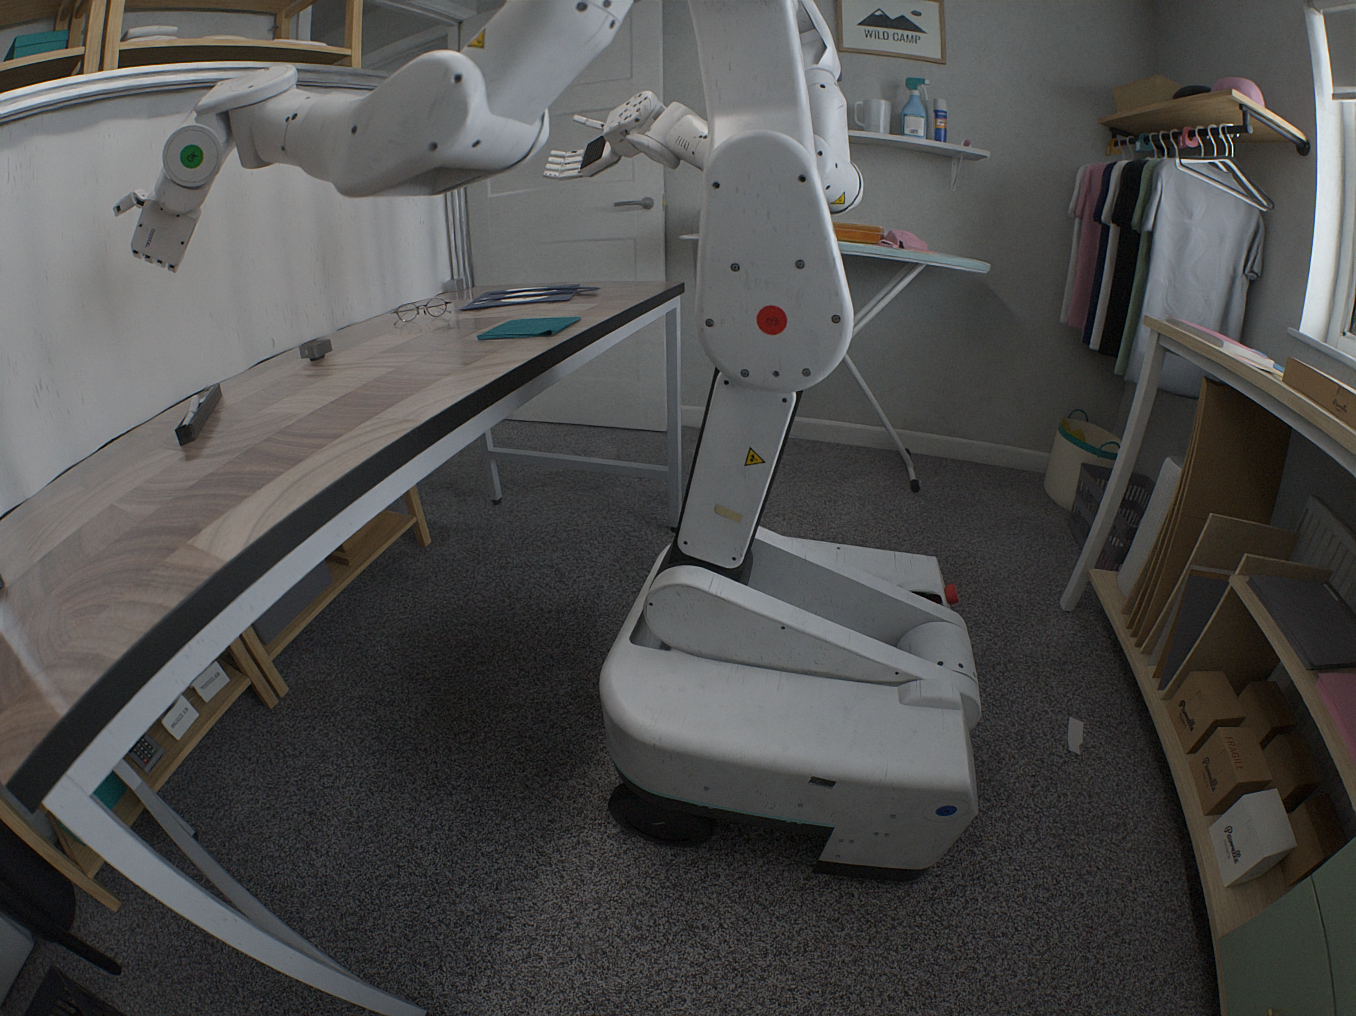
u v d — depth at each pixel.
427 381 0.638
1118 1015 0.401
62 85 0.218
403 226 1.241
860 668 0.704
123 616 0.240
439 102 0.267
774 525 1.757
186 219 0.373
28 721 0.141
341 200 0.996
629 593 1.473
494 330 0.864
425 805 0.889
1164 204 0.878
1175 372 1.092
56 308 0.408
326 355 0.856
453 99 0.266
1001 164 1.531
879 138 1.488
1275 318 0.804
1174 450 1.415
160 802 0.565
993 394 2.015
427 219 1.300
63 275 0.407
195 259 0.676
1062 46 1.160
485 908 0.721
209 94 0.274
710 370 2.318
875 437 2.256
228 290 0.765
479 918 0.703
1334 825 0.309
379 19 1.661
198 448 0.500
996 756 0.954
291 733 0.987
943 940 0.639
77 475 0.466
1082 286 1.486
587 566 1.577
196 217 0.383
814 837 0.854
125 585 0.268
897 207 1.756
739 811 0.686
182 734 0.790
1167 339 0.848
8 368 0.337
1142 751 0.872
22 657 0.179
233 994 0.439
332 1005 0.497
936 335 1.970
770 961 0.653
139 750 0.692
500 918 0.708
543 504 1.886
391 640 1.286
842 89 1.562
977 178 1.594
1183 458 0.947
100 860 0.465
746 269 0.475
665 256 2.103
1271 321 0.825
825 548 0.990
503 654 1.265
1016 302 1.793
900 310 1.964
